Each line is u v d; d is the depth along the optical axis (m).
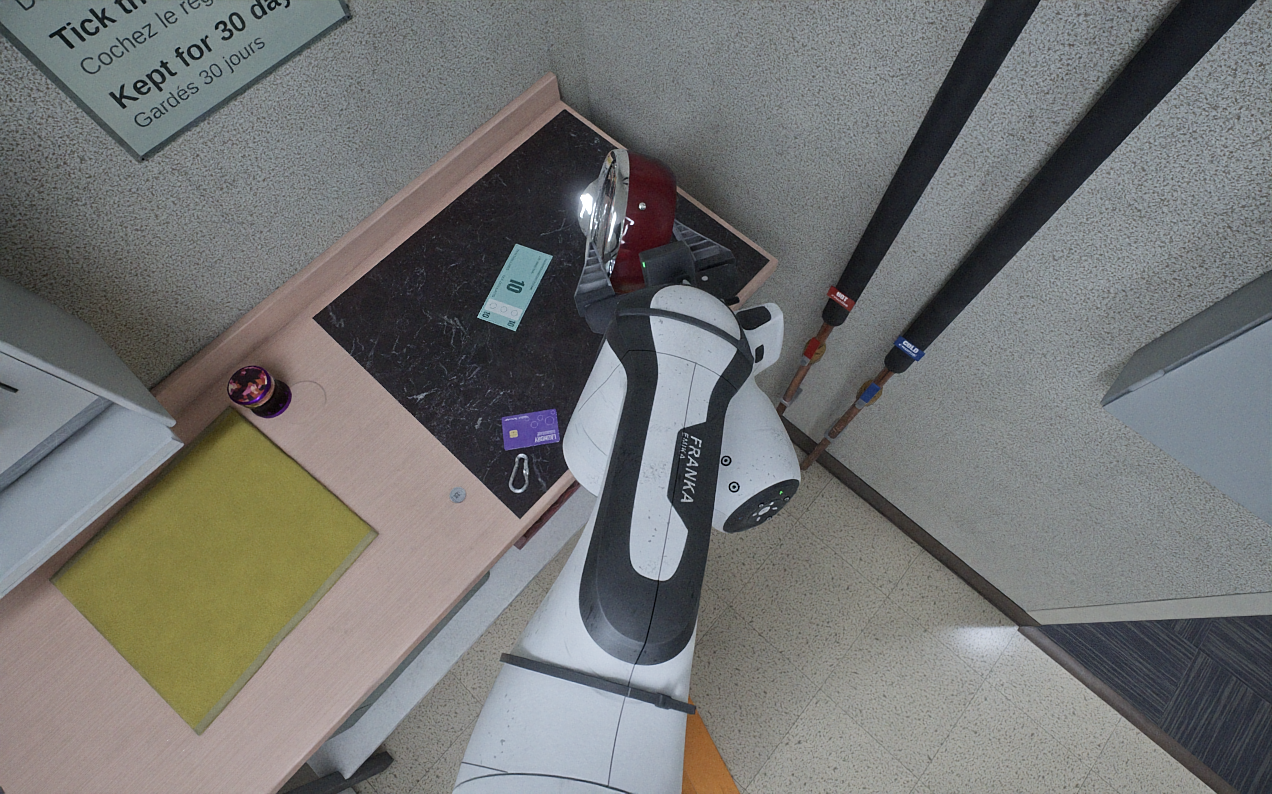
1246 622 1.789
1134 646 1.768
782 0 0.875
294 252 1.052
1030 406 1.116
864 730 1.696
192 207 0.872
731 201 1.298
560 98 1.315
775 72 0.975
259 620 0.939
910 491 1.671
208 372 1.047
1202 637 1.776
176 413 1.051
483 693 1.727
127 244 0.838
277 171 0.935
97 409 0.810
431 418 1.050
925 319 1.037
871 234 0.981
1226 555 1.045
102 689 0.912
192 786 0.870
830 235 1.159
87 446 0.800
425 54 0.999
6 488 0.781
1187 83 0.625
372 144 1.033
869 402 1.357
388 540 0.984
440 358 1.087
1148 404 0.795
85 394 0.695
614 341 0.433
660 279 0.584
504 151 1.240
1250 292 0.696
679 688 0.326
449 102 1.098
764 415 0.522
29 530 0.764
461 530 0.989
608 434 0.461
